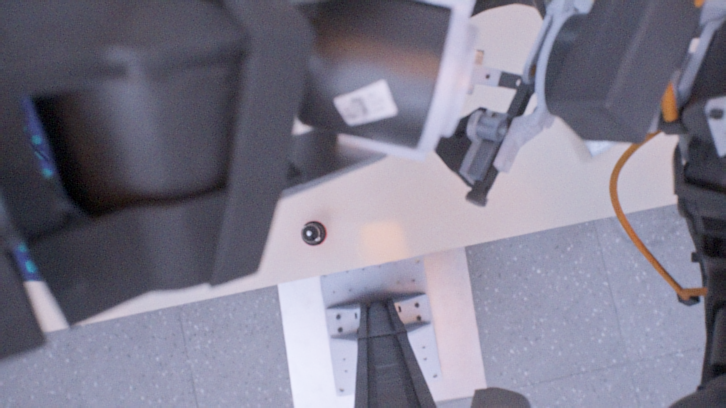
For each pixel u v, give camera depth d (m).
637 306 1.366
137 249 0.120
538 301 1.368
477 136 0.264
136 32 0.092
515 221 0.560
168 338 1.367
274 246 0.559
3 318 0.087
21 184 0.094
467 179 0.277
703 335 1.362
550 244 1.375
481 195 0.264
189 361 1.364
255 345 1.365
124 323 1.369
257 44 0.101
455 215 0.560
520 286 1.370
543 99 0.256
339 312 0.883
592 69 0.171
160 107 0.101
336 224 0.560
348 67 0.150
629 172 0.562
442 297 0.901
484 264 1.373
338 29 0.148
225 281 0.143
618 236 1.375
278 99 0.113
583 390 1.357
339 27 0.148
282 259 0.559
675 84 0.225
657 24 0.167
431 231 0.559
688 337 1.362
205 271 0.136
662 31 0.169
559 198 0.561
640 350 1.361
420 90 0.151
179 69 0.098
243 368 1.363
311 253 0.559
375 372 0.466
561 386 1.357
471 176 0.268
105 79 0.092
